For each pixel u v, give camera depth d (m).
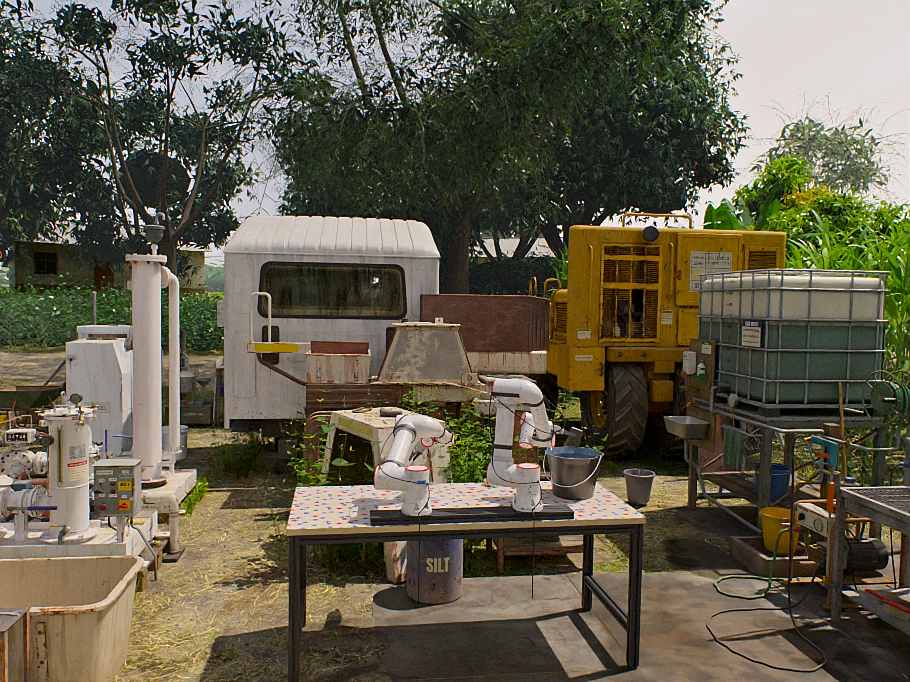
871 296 5.374
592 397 8.822
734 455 5.535
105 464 4.440
